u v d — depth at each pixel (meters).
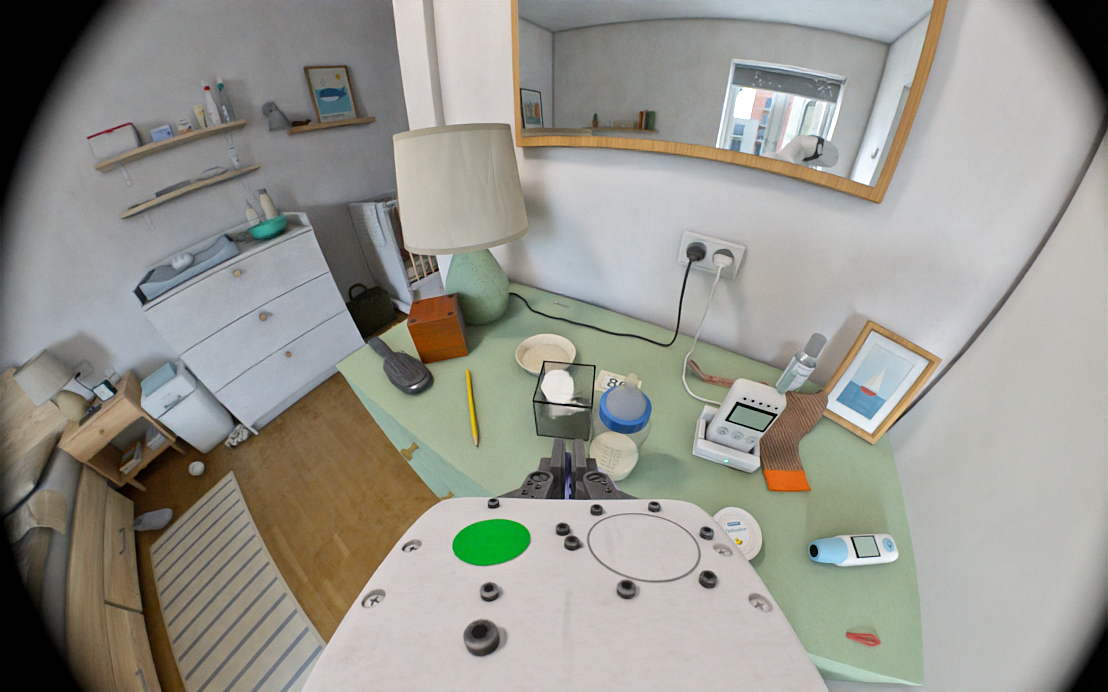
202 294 0.789
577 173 0.511
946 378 0.315
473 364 0.506
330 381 1.529
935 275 0.280
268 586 0.676
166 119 0.582
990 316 0.244
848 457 0.353
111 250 0.574
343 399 1.426
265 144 1.088
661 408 0.437
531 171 0.554
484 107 0.504
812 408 0.393
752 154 0.335
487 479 0.342
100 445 0.541
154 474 0.852
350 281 1.990
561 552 0.061
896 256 0.306
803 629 0.200
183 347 0.763
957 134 0.175
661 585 0.050
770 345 0.511
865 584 0.219
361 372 0.482
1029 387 0.163
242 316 0.985
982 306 0.248
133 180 0.565
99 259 0.530
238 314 0.960
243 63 0.755
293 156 1.264
